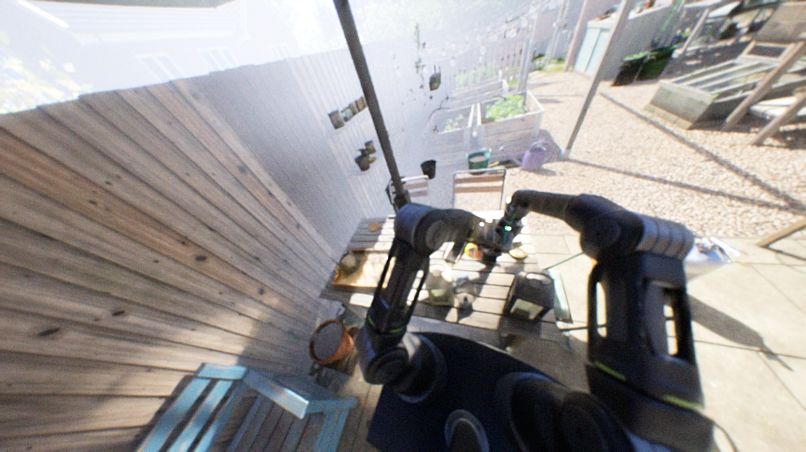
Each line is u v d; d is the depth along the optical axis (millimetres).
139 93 705
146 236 726
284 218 1269
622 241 264
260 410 1016
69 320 595
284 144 1254
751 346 928
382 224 1386
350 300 1000
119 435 686
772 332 938
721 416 824
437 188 2775
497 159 2828
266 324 1183
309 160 1459
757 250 1176
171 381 802
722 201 1444
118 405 682
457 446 206
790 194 1333
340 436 1167
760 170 1522
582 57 4151
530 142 2492
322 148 1581
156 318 760
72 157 588
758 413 803
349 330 1551
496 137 2650
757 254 1163
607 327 269
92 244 623
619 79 3210
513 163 2573
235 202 1007
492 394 420
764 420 788
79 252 607
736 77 1892
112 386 666
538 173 2326
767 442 755
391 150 613
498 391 407
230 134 974
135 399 719
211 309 923
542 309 577
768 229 1236
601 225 295
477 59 4956
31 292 539
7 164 505
